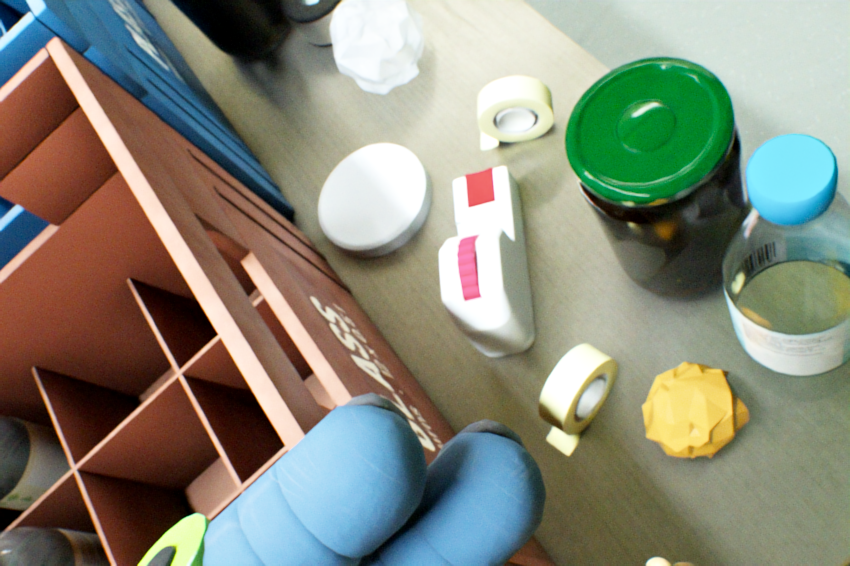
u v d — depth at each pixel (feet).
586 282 1.856
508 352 1.842
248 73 2.569
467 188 1.946
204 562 0.270
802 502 1.523
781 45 5.070
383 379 1.585
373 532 0.266
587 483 1.692
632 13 5.600
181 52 2.740
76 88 1.389
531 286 1.908
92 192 1.701
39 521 1.805
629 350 1.759
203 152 1.945
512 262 1.792
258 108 2.493
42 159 1.588
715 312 1.716
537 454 1.757
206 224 1.369
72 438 1.833
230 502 1.576
